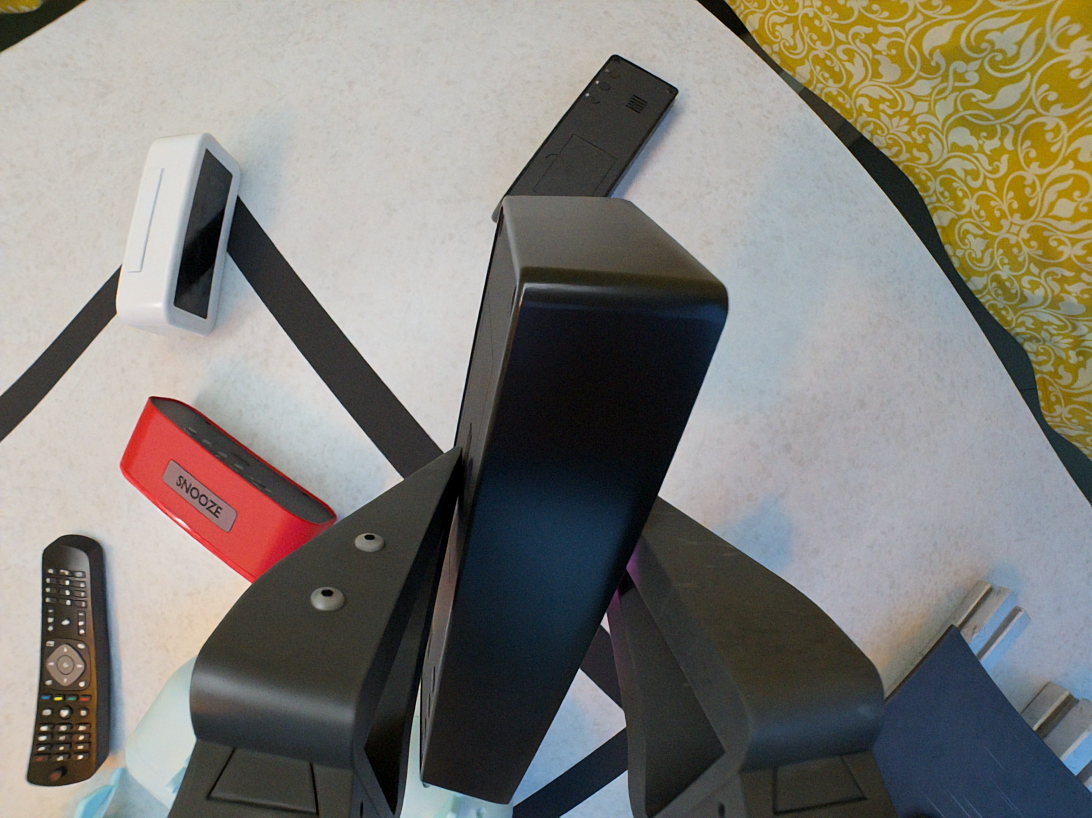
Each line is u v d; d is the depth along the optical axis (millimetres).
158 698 280
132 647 364
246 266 390
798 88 916
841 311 414
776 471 403
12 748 352
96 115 390
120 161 389
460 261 399
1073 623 411
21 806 350
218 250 375
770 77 425
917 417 413
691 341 77
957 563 408
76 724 335
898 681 391
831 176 422
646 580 91
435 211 401
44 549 344
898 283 419
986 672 356
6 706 354
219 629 57
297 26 405
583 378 81
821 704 57
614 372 80
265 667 54
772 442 404
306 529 322
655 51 420
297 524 318
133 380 379
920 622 402
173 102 395
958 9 278
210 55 399
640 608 104
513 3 416
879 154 1175
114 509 371
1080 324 353
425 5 412
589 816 377
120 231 385
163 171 313
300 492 373
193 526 311
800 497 402
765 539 399
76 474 370
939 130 360
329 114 401
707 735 88
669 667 96
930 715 351
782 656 64
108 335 379
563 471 89
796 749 56
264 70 401
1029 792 352
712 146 417
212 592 373
